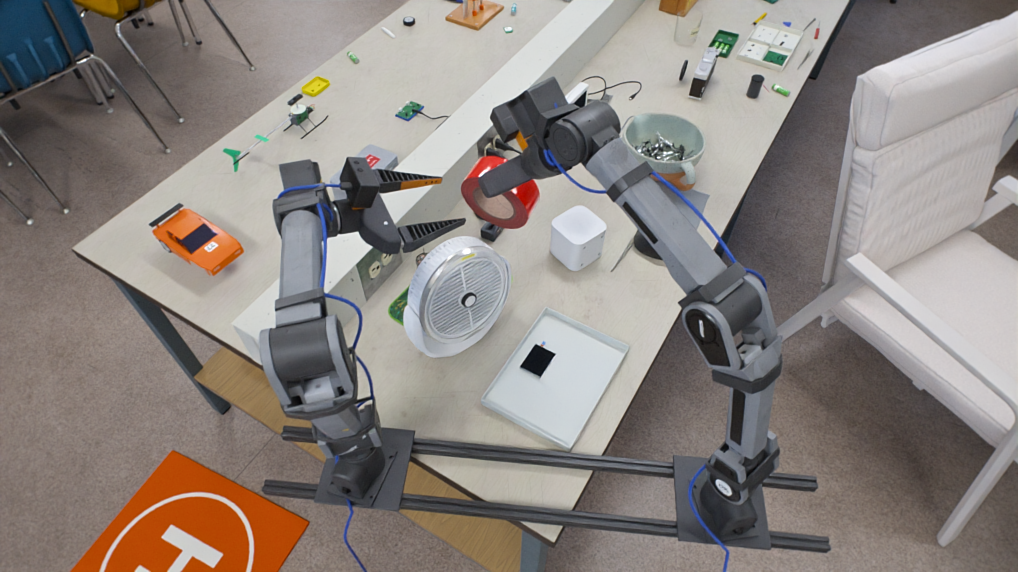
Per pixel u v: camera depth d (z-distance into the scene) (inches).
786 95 66.30
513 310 49.93
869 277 61.98
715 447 74.43
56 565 67.22
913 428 75.58
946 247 72.53
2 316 87.52
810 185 101.52
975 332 64.27
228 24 133.98
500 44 73.38
